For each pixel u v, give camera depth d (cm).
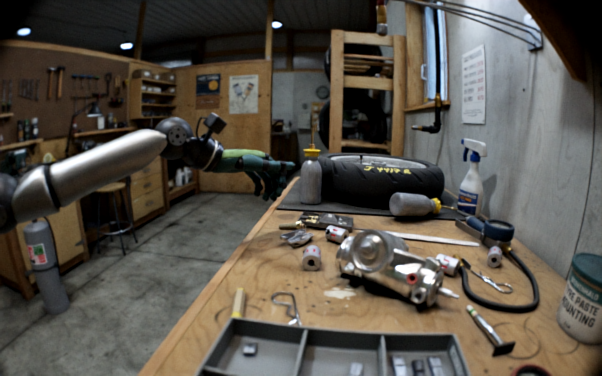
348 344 31.1
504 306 35.7
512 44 58.5
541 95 50.2
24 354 107.6
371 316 37.9
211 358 26.6
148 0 417.2
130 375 119.3
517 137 64.2
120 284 201.8
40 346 118.8
